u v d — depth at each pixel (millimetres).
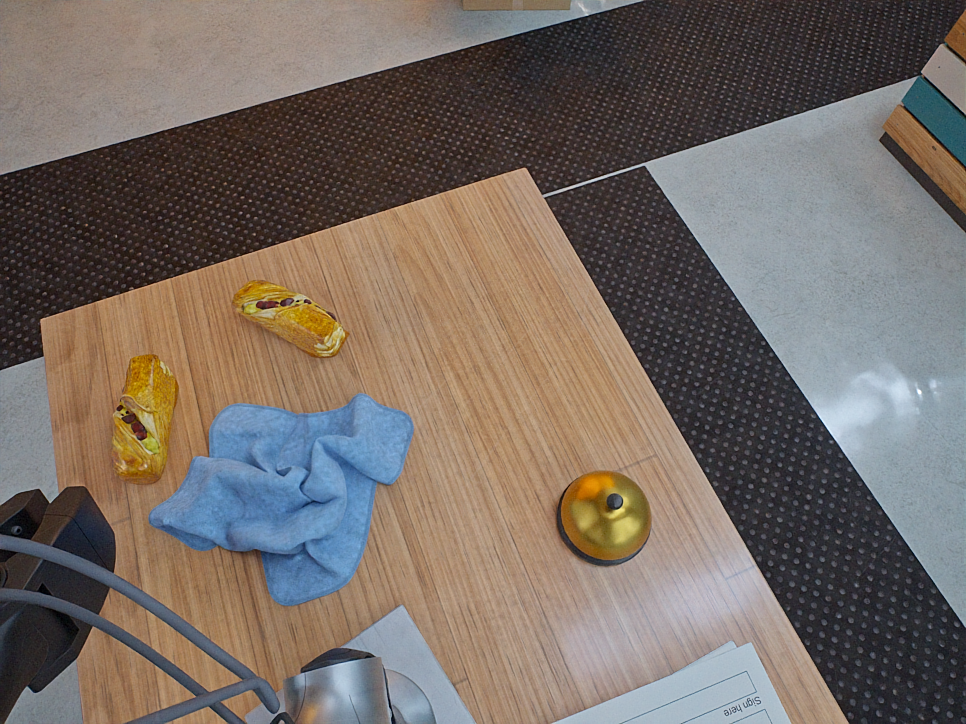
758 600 553
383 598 553
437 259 717
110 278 1830
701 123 2117
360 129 2100
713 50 2284
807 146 2075
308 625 543
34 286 1817
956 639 1399
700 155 2055
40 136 2089
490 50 2280
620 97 2172
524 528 581
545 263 715
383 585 558
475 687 522
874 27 2345
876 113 2145
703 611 549
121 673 525
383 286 700
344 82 2203
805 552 1484
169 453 612
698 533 579
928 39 2315
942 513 1529
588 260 1861
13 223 1921
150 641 536
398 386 645
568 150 2059
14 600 338
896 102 2170
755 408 1650
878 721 1327
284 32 2329
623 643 537
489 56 2266
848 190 1990
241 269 710
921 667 1374
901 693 1351
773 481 1561
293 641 537
